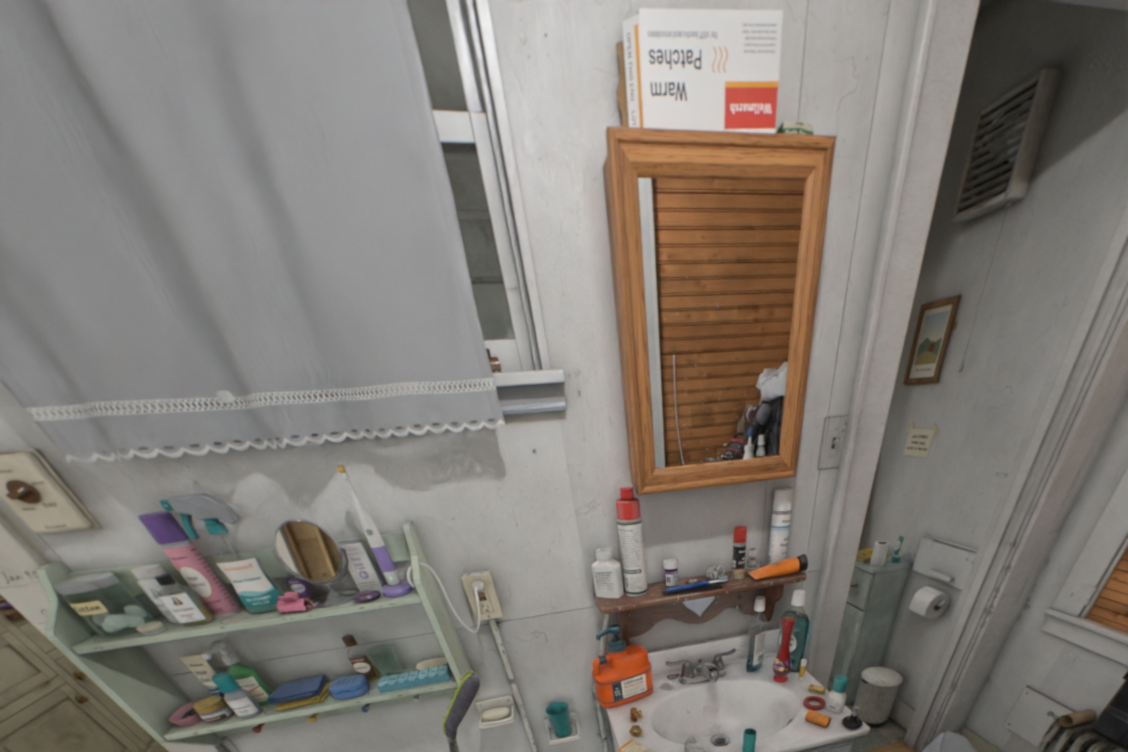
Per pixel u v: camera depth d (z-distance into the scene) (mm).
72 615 847
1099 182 1166
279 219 648
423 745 1317
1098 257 1136
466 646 1171
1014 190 1309
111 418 684
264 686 1041
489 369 786
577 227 772
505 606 1135
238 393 748
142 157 562
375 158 626
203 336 702
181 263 636
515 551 1062
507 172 712
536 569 1101
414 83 595
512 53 649
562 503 1028
